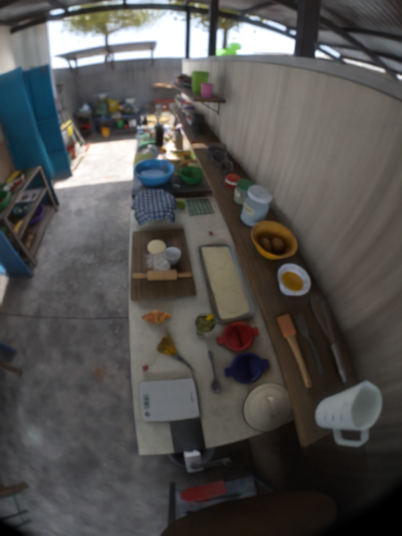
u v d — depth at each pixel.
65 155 3.085
